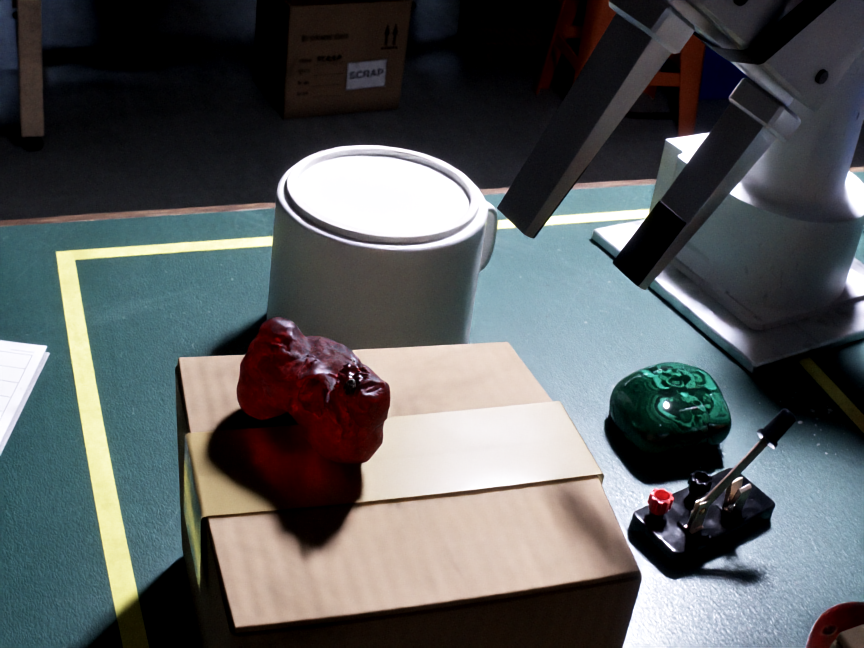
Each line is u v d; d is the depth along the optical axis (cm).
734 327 78.2
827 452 68.5
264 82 287.3
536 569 42.4
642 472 65.7
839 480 66.3
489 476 46.2
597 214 91.9
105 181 243.3
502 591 41.2
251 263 80.7
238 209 86.9
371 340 66.9
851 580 59.0
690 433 65.4
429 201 69.3
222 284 78.1
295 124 276.2
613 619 43.6
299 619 39.0
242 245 82.5
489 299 79.9
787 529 62.3
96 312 73.7
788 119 45.6
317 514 43.6
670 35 39.0
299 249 66.3
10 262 77.5
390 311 66.1
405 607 40.1
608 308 80.4
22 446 62.0
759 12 40.0
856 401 73.4
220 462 45.3
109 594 53.7
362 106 284.5
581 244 87.7
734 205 78.5
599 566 42.8
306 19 266.7
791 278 78.5
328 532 42.8
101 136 261.0
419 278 65.5
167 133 265.5
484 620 41.5
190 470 45.2
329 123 278.5
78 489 59.7
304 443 46.8
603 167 273.5
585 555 43.2
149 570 55.5
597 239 87.8
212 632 44.5
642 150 284.0
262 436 46.9
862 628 37.8
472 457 47.1
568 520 44.7
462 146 275.1
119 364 69.4
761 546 61.0
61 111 270.1
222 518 42.7
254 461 45.6
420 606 40.3
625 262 47.8
